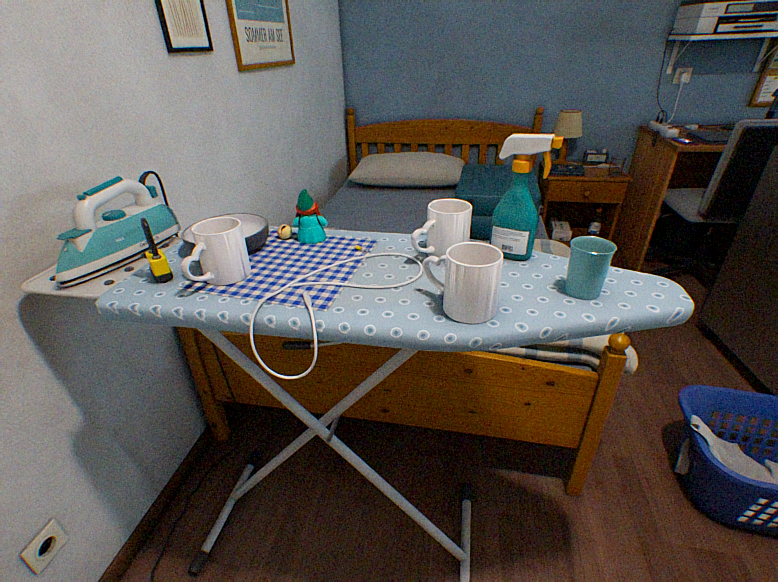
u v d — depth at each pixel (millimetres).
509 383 1174
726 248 2635
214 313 682
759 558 1175
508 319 643
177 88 1256
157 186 1204
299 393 1360
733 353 1897
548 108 2659
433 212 774
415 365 1207
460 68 2640
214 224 771
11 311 844
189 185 1340
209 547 1211
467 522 1244
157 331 1249
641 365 1843
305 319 658
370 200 2469
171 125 1242
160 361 1271
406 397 1278
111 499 1131
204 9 1333
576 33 2443
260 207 1808
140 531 1234
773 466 1329
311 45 2225
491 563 1174
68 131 932
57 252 927
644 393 1703
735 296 1774
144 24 1119
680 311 657
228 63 1501
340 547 1221
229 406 1658
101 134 1014
